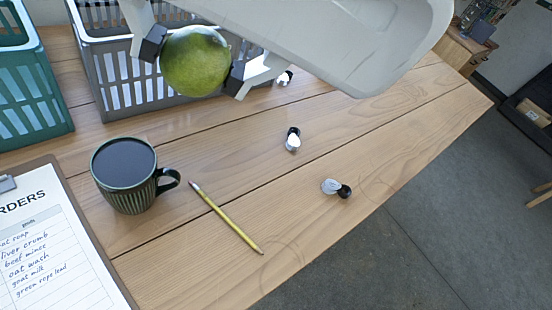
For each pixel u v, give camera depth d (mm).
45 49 536
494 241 1765
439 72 1126
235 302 369
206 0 110
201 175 474
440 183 1947
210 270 386
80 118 464
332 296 1220
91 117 472
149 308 331
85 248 344
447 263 1525
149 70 583
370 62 135
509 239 1829
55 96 373
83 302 307
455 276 1485
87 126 459
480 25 1736
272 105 637
